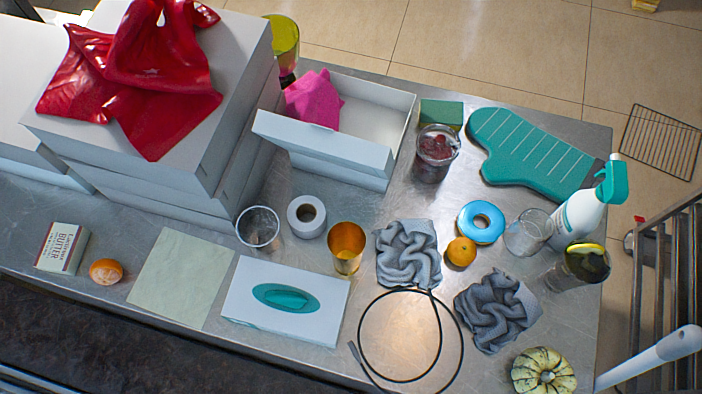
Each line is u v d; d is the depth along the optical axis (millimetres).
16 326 1460
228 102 771
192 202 886
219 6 2455
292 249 1008
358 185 1057
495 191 1054
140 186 883
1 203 1061
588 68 2263
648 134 2113
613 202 787
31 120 764
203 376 1396
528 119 1128
